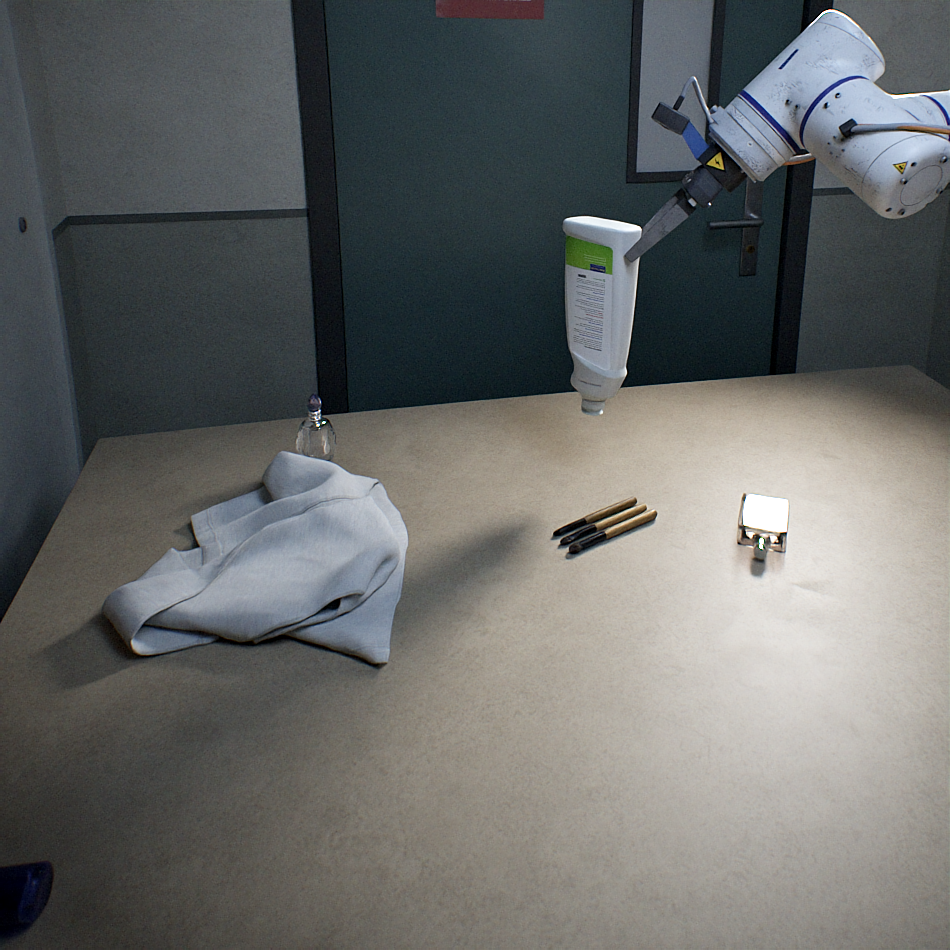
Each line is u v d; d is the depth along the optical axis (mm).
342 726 843
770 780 798
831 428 1411
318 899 699
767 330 2074
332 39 1668
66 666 920
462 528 1132
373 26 1679
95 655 933
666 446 1341
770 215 1995
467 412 1434
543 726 844
